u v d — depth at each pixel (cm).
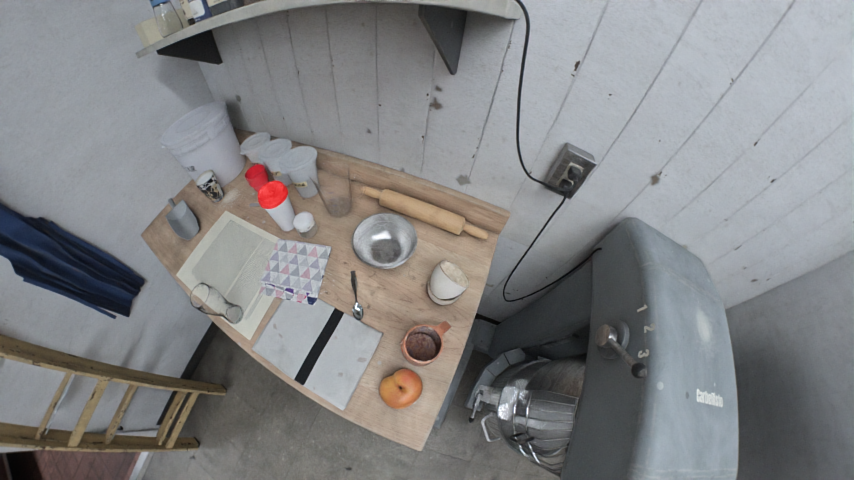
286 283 56.2
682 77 19.9
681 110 23.7
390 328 53.7
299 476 81.8
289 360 46.2
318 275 58.8
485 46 33.8
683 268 32.4
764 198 20.5
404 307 56.8
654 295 28.8
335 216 69.8
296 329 50.5
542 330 73.2
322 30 39.5
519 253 78.1
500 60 35.0
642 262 34.2
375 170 70.5
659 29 17.1
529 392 92.0
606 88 29.5
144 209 58.6
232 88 63.1
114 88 31.0
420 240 67.7
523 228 68.2
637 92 26.7
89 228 37.1
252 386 105.5
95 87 25.1
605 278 45.1
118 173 43.6
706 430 15.0
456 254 66.2
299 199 72.6
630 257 38.2
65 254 28.2
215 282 53.6
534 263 78.8
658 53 19.8
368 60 44.0
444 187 67.5
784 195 16.6
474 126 49.3
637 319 30.3
